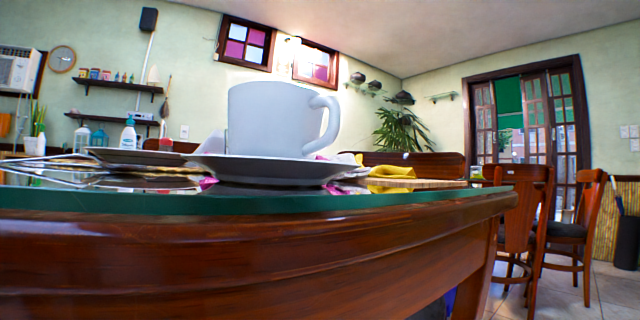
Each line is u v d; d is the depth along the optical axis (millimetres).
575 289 1050
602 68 1426
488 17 1823
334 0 1949
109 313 70
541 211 939
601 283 1027
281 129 149
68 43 1290
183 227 73
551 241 1045
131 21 1603
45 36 1161
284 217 101
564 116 1842
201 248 73
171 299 87
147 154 253
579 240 937
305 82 2707
